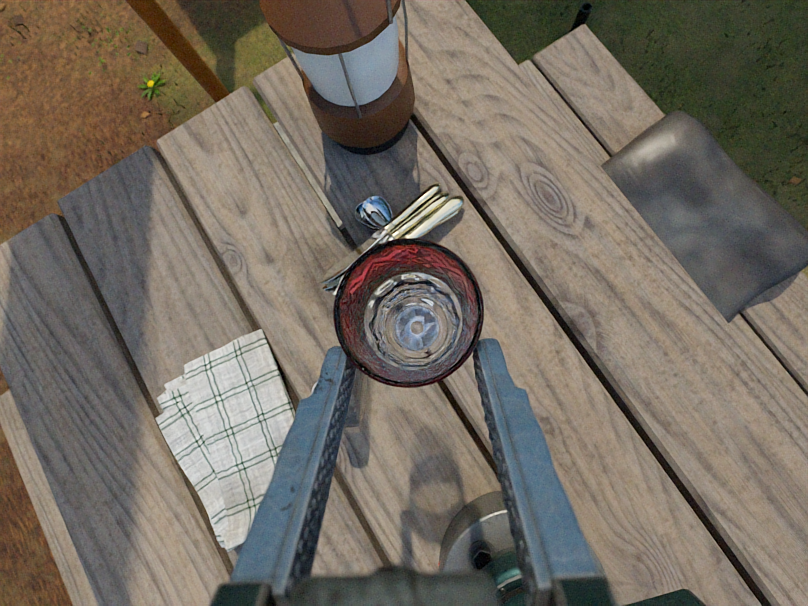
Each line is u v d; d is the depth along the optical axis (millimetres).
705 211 655
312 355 401
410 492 373
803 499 346
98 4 1414
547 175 412
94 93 1354
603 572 308
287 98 452
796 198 1107
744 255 643
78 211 451
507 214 409
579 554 83
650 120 734
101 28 1389
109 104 1342
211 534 389
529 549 85
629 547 351
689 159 655
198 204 439
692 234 663
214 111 457
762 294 669
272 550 88
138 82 1347
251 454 383
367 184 427
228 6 1367
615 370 376
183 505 389
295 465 110
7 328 435
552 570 80
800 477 349
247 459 382
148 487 394
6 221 1301
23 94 1377
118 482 397
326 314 407
